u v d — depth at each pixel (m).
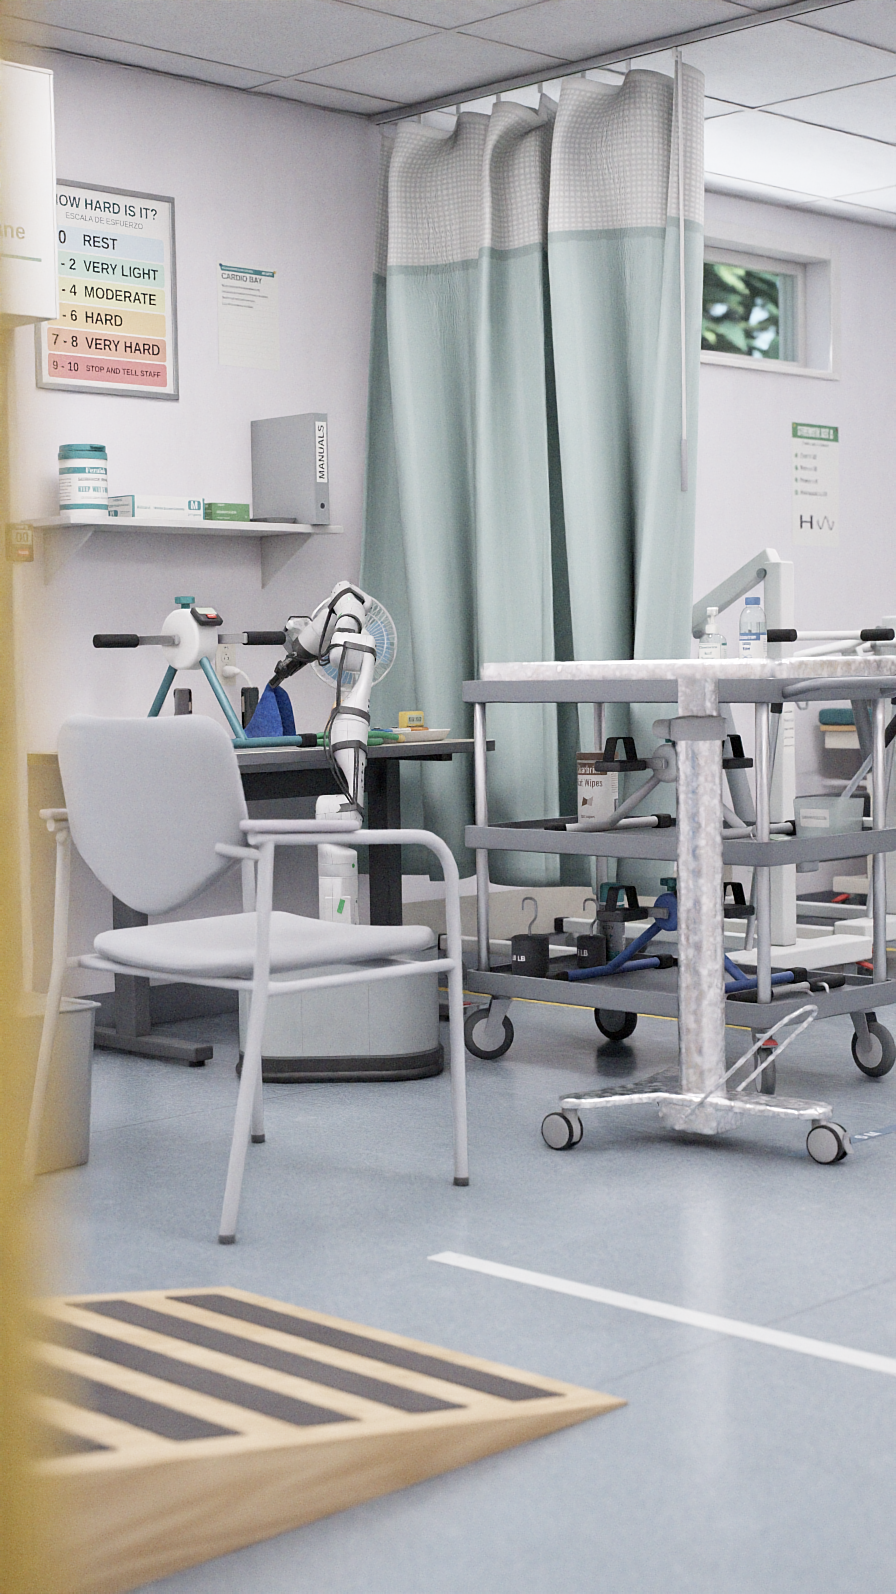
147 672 6.001
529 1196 4.023
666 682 4.913
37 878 0.404
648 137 5.798
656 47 5.718
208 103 6.089
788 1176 4.143
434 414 6.256
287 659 5.827
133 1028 5.529
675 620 5.764
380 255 6.489
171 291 6.009
